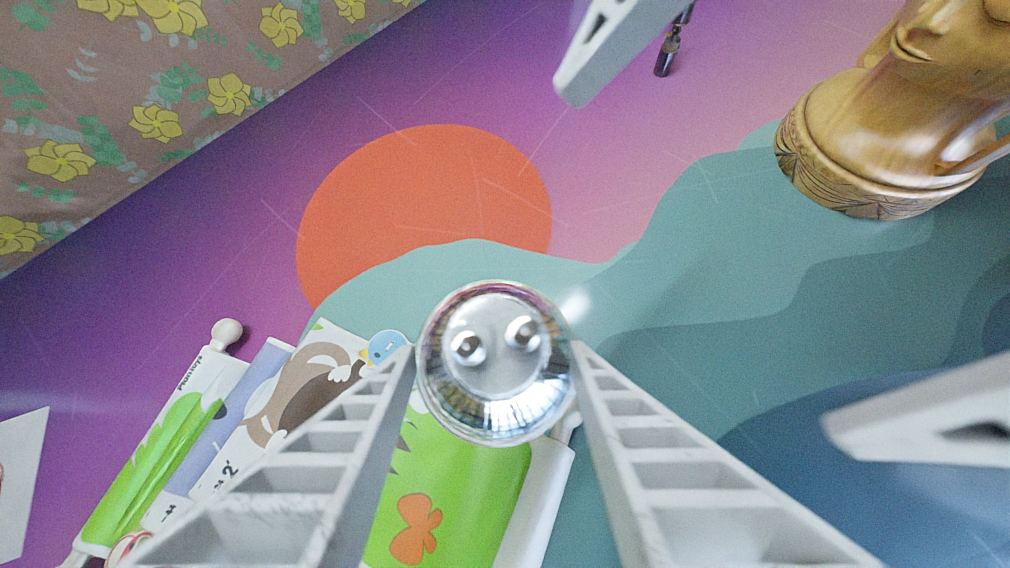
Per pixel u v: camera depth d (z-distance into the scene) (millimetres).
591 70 90
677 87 426
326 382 321
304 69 505
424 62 499
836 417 64
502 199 392
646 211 365
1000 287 298
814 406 279
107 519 284
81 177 420
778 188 358
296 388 320
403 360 115
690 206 361
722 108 406
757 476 70
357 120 469
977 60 226
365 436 84
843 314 304
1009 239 312
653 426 84
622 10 81
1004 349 280
